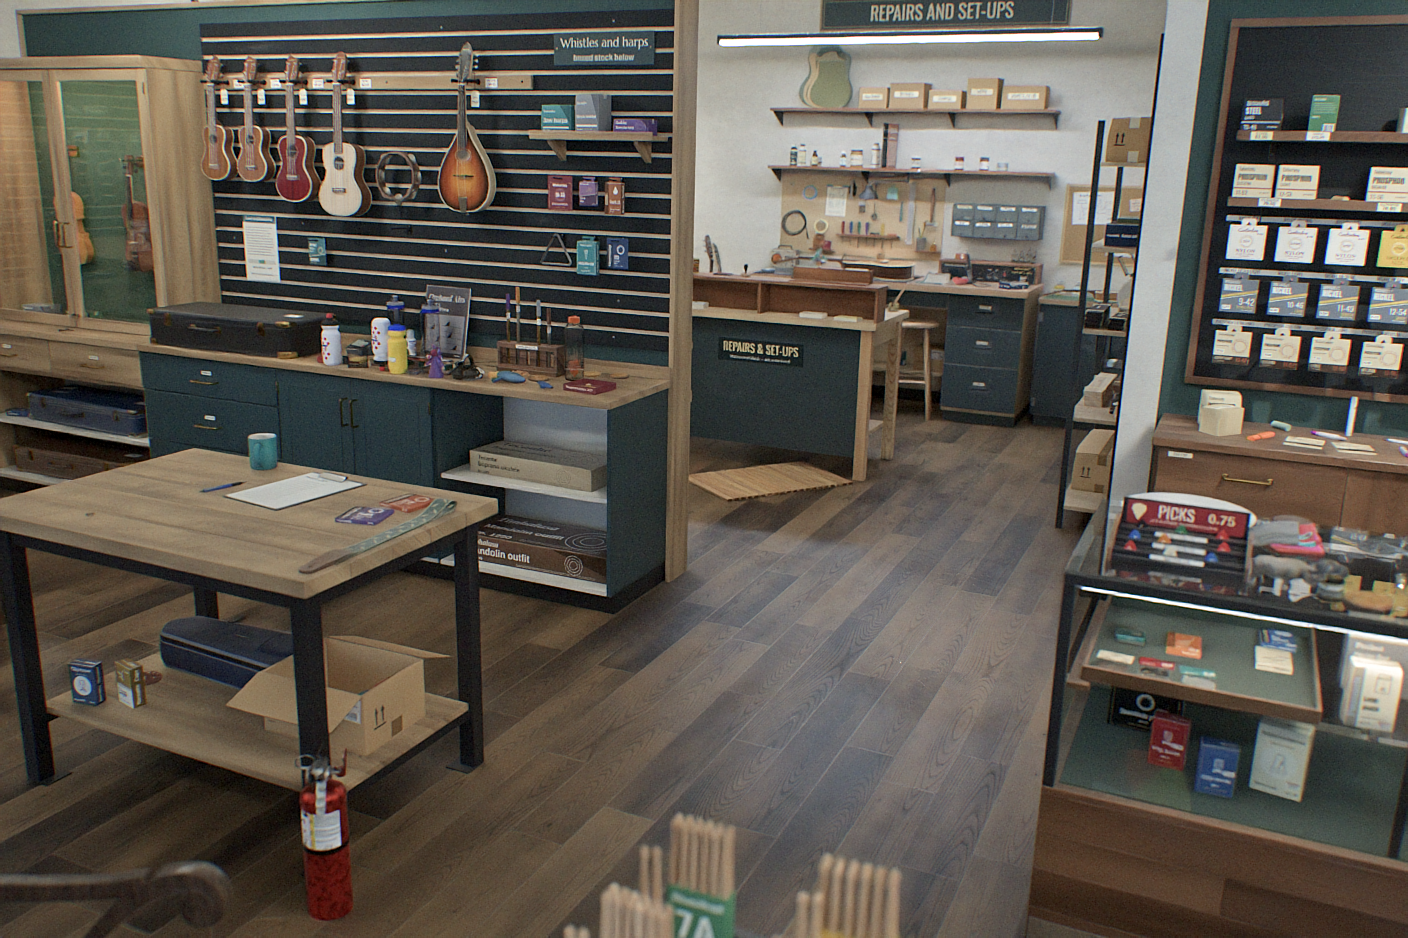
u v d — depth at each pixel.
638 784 3.365
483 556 4.815
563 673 4.066
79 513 3.068
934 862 3.025
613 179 4.581
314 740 2.785
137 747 3.506
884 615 4.646
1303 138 3.607
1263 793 2.478
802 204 8.766
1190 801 2.440
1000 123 8.059
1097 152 5.341
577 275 4.809
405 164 5.046
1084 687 2.440
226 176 5.354
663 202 4.573
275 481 3.399
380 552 2.850
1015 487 6.502
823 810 3.254
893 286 7.977
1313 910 2.313
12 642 3.205
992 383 7.878
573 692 3.926
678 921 1.484
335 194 5.103
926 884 2.933
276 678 3.112
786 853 3.049
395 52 4.941
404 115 4.993
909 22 8.151
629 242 4.674
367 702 3.044
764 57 8.656
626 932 1.306
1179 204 3.955
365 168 5.140
